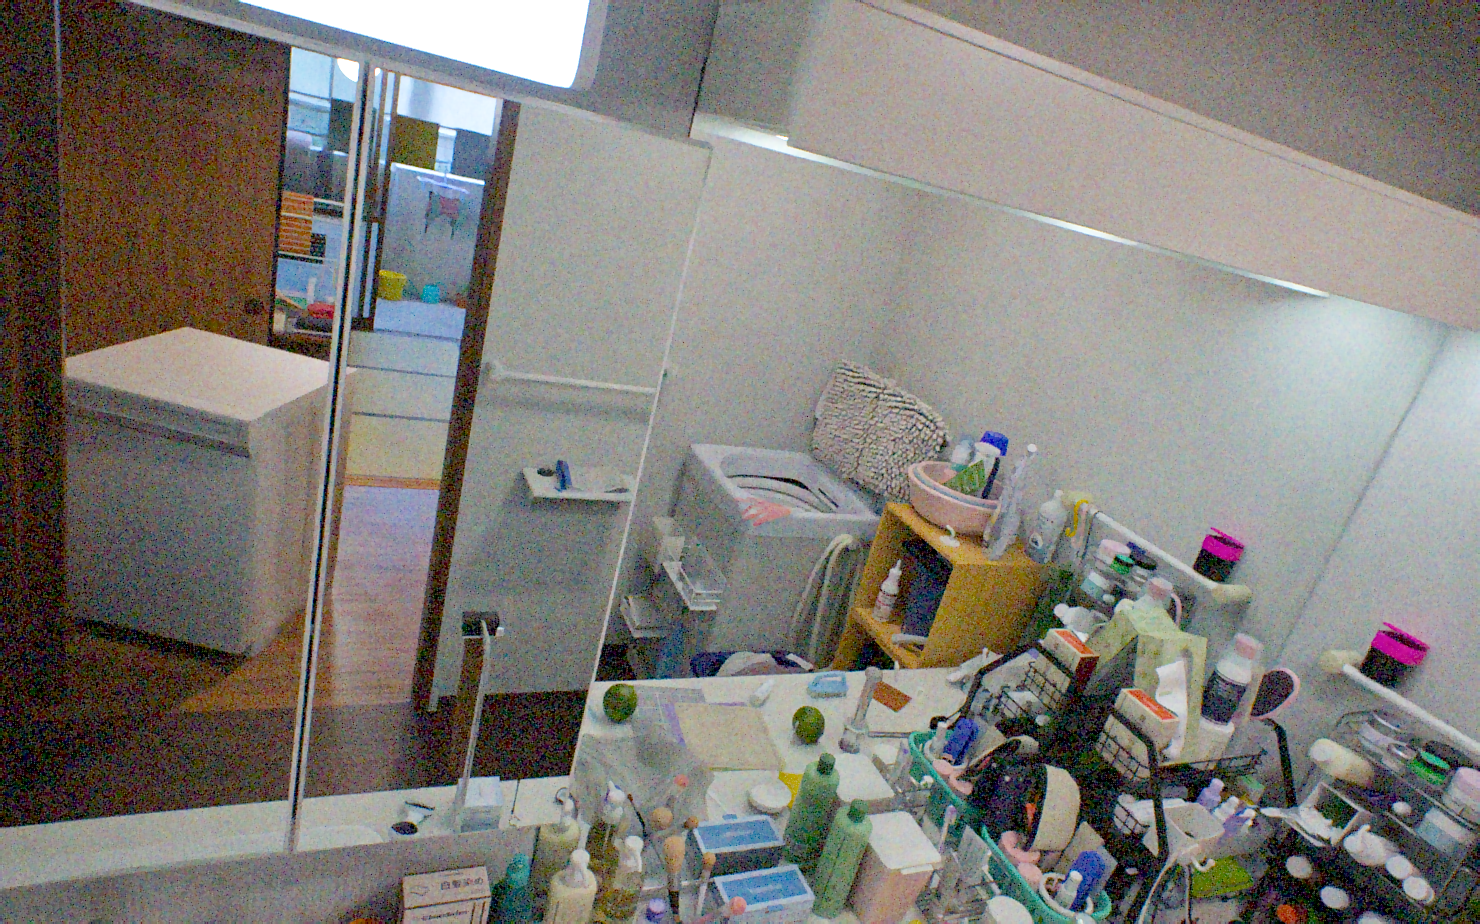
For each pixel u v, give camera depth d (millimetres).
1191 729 1565
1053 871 1573
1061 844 1543
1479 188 1449
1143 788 1495
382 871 1144
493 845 1199
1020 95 764
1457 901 1500
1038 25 1021
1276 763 1782
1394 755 1496
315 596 898
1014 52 745
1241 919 1650
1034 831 1541
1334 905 1492
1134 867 1568
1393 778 1595
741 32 811
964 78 737
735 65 818
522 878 1150
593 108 870
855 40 688
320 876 1110
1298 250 978
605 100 871
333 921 1146
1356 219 994
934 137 748
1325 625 1718
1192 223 901
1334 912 1626
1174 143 850
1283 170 920
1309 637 1744
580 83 674
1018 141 781
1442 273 1095
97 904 1008
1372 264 1037
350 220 745
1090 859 1474
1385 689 1563
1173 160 858
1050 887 1487
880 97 715
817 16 683
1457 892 1500
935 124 743
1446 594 1544
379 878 1147
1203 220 905
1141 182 854
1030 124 779
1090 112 799
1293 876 1660
